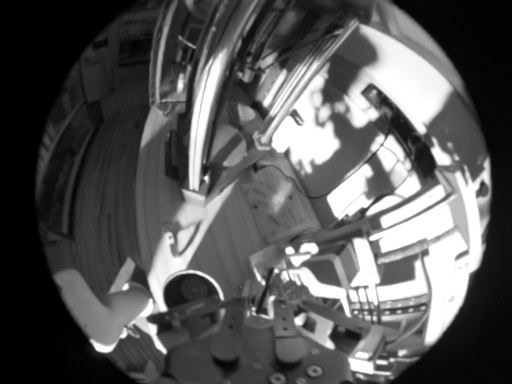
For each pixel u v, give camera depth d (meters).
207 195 0.290
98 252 0.411
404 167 0.216
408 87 0.144
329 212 0.479
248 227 0.364
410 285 0.187
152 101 0.388
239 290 0.103
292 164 0.603
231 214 0.360
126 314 0.102
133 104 1.081
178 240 0.264
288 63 0.465
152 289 0.176
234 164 0.364
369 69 0.218
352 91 0.280
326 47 0.168
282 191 0.482
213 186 0.307
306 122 0.491
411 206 0.086
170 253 0.240
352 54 0.233
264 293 0.104
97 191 0.565
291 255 0.194
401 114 0.168
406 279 0.208
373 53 0.174
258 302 0.098
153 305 0.239
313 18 0.229
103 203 0.578
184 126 0.349
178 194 0.314
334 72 0.299
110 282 0.376
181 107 0.466
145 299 0.220
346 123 0.358
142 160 0.294
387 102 0.177
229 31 0.053
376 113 0.246
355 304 0.352
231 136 0.392
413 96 0.144
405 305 0.169
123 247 0.569
